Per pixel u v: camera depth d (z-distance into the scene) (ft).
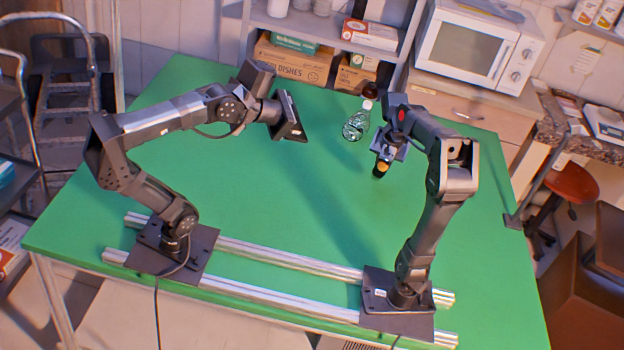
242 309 3.679
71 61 8.832
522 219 9.263
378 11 7.852
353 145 5.502
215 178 4.652
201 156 4.858
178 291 3.666
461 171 3.014
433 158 3.034
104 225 3.949
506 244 4.721
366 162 5.306
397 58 6.996
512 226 4.893
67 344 4.814
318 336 5.524
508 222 4.928
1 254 5.532
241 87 3.105
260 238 4.186
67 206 4.018
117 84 4.546
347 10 7.943
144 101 5.391
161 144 4.880
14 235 5.785
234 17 8.401
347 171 5.122
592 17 6.628
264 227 4.292
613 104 7.995
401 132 3.770
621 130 6.967
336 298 3.854
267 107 3.313
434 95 6.694
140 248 3.705
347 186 4.936
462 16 6.023
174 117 2.861
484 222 4.915
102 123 2.673
